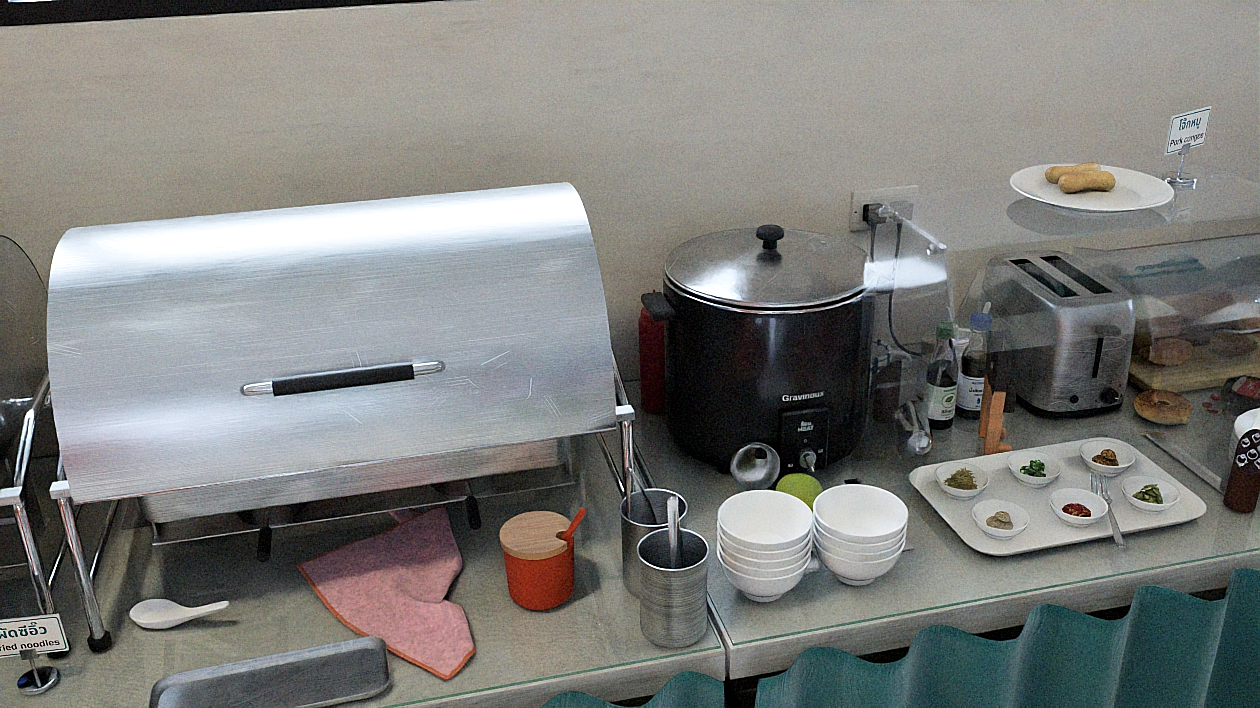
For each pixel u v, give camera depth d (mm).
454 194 1451
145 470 1251
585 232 1376
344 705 1262
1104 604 1449
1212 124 2038
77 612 1421
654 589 1296
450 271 1324
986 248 2034
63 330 1230
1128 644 1474
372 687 1277
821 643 1362
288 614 1408
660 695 1284
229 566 1502
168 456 1251
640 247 1875
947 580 1440
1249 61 2001
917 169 1935
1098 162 2014
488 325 1311
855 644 1376
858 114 1867
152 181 1650
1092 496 1548
